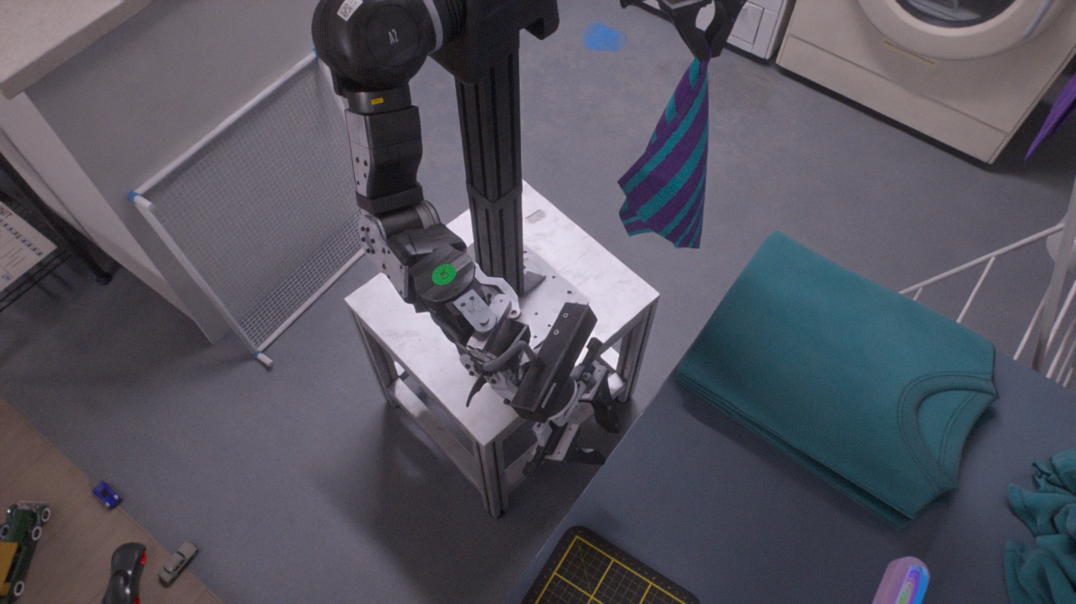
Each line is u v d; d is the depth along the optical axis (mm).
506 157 1111
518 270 1387
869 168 2245
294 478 1790
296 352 1953
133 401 1888
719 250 2103
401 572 1685
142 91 1405
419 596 1660
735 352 1007
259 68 1603
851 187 2210
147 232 1591
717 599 891
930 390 984
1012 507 936
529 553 1704
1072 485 925
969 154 2221
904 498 907
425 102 2380
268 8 1540
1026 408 1007
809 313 1036
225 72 1537
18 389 1904
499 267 1322
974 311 2006
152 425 1856
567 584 897
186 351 1955
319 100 1803
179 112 1497
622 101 2380
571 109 2364
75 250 1920
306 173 1904
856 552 916
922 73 2130
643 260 2088
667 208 991
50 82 1257
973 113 2121
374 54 776
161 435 1844
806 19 2230
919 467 933
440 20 814
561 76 2434
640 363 1723
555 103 2376
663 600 887
